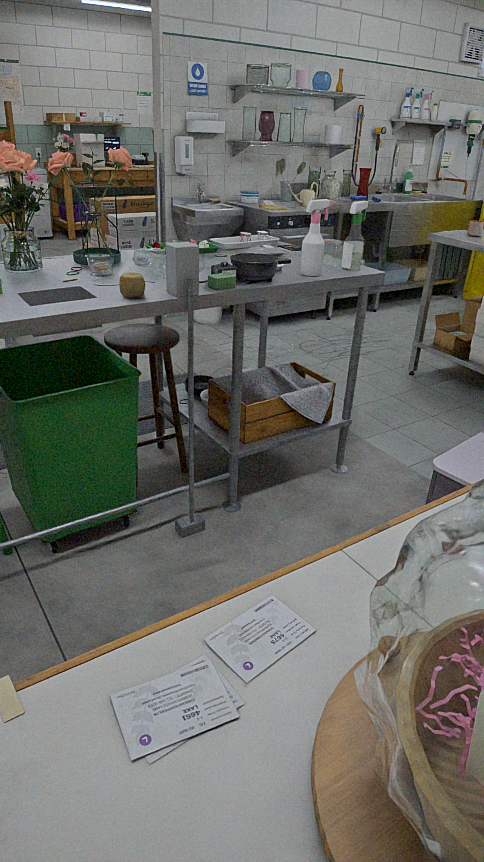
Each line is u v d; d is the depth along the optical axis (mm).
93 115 7423
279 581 687
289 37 4031
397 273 4886
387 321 4631
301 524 2213
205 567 1976
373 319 4662
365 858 395
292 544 2104
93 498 1960
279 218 3931
